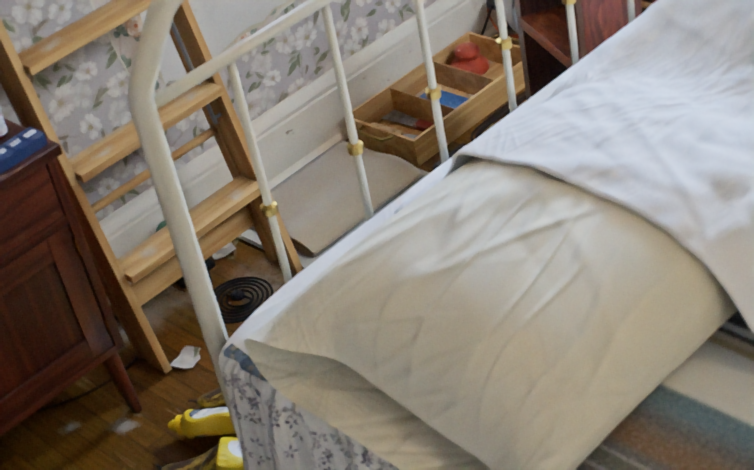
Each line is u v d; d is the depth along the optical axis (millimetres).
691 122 1676
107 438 2573
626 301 1442
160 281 2758
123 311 2668
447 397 1464
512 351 1423
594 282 1457
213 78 2694
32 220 2275
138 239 2948
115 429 2589
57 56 2435
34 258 2304
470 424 1440
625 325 1428
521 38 2778
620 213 1530
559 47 2607
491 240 1539
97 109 2775
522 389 1397
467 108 3239
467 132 3260
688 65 1880
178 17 2659
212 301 1747
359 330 1558
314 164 3186
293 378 1647
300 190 3096
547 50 2657
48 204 2290
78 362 2454
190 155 3010
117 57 2770
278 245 1822
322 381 1637
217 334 1773
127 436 2568
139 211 2924
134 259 2637
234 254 3008
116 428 2591
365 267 1587
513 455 1386
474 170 1672
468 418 1442
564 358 1403
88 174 2505
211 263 2959
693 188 1540
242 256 2996
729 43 1867
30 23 2583
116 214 2893
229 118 2735
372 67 3336
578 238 1507
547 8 2748
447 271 1525
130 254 2654
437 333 1484
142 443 2545
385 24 3350
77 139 2761
